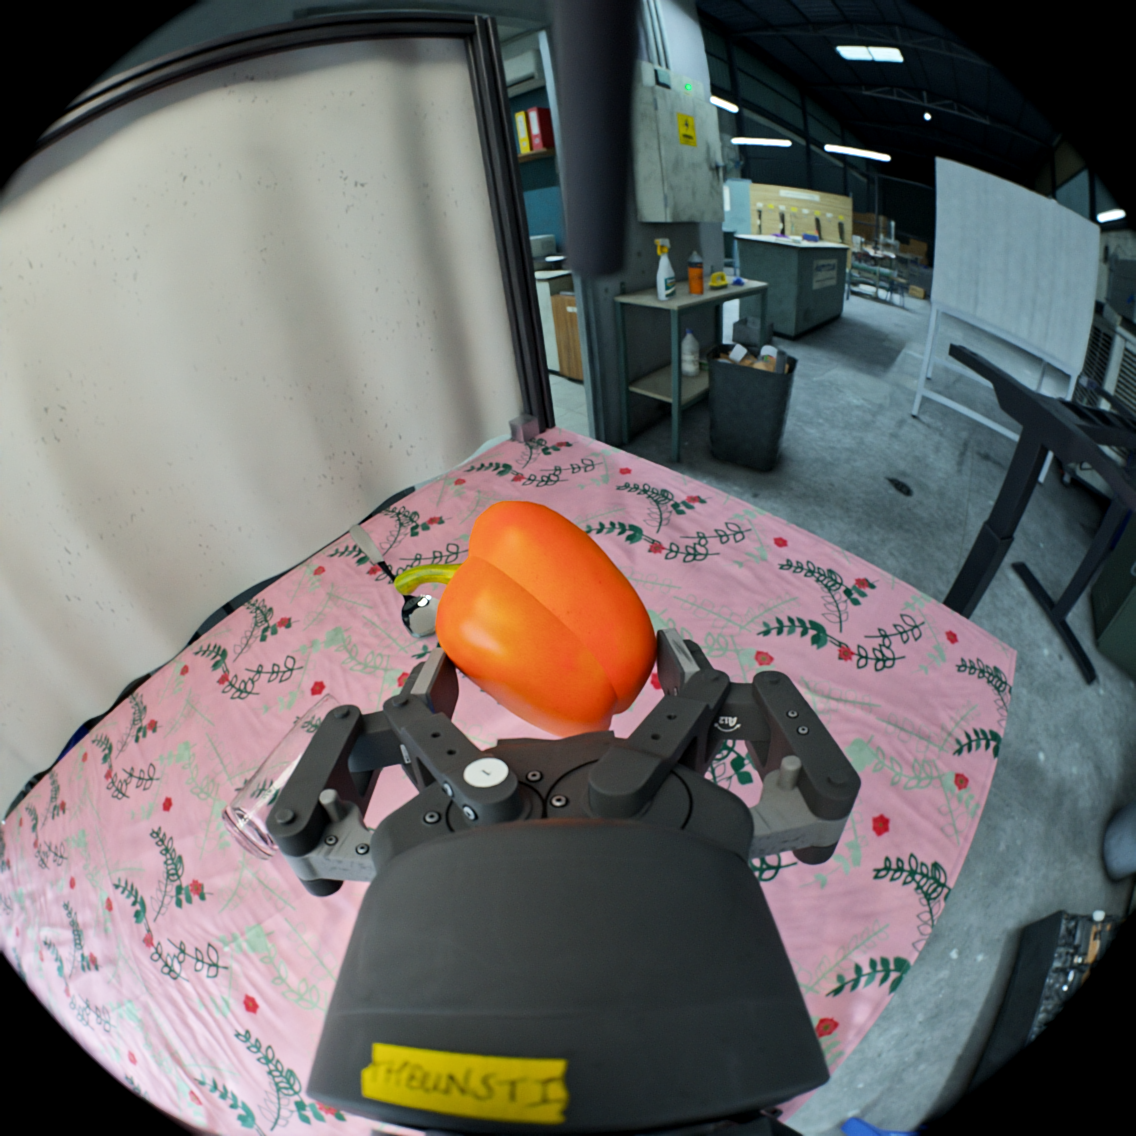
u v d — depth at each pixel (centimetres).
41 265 18.6
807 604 49.7
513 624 15.3
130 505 44.3
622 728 42.4
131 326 33.8
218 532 56.5
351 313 55.9
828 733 10.0
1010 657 37.6
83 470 36.2
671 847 5.5
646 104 118.3
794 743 10.0
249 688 49.6
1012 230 104.1
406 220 52.1
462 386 75.1
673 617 51.2
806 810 8.6
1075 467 160.0
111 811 34.9
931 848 26.7
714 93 533.9
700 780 9.6
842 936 24.0
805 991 21.3
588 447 79.7
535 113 187.2
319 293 51.0
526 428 82.3
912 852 27.2
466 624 15.6
